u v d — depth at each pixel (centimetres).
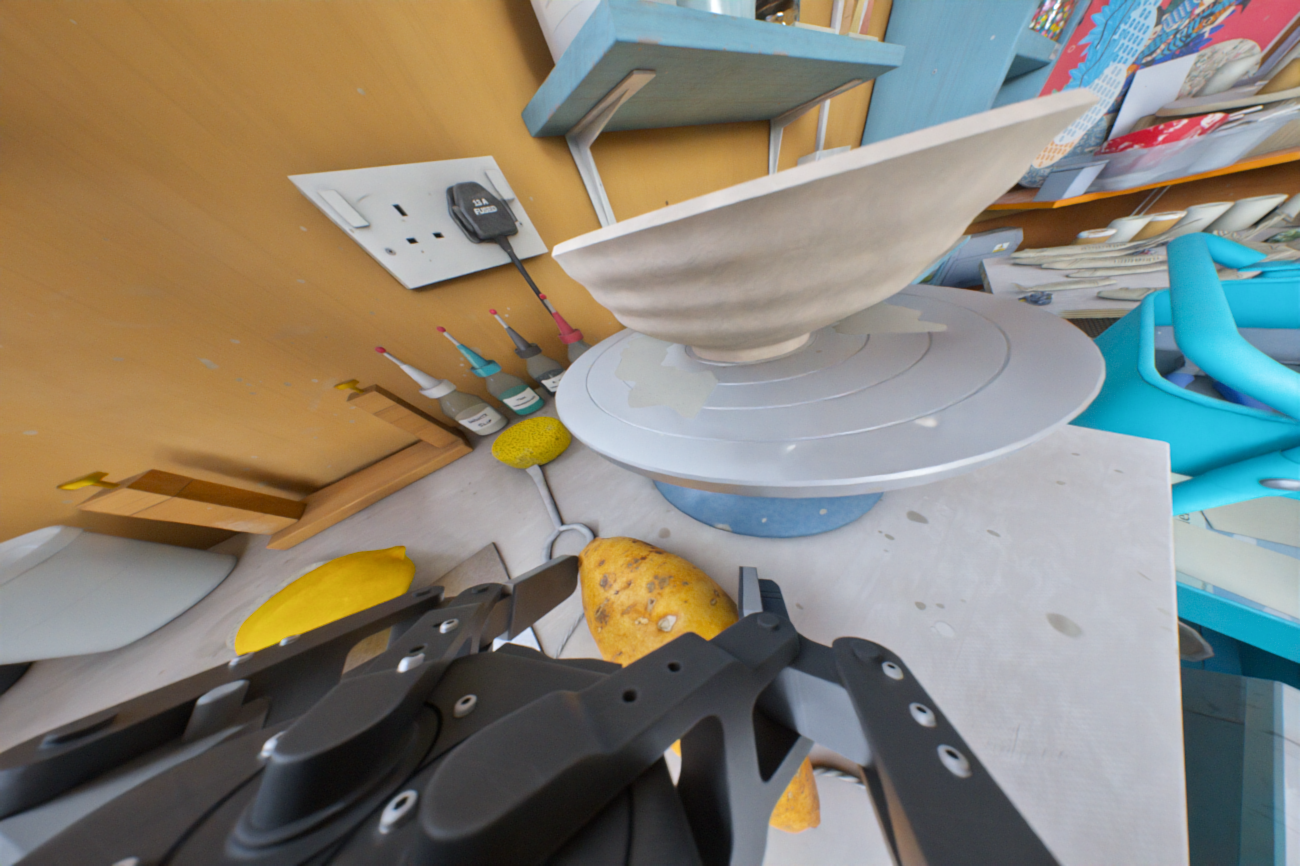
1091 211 94.6
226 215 17.9
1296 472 16.1
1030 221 97.1
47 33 12.9
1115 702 7.9
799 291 5.1
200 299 18.7
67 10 12.9
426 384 24.4
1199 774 16.1
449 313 27.9
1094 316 40.2
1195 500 20.0
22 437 17.2
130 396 18.8
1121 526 11.1
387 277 23.9
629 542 12.0
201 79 15.4
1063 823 6.7
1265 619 25.2
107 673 16.4
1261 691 16.4
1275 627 25.2
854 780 7.7
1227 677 17.9
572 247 5.5
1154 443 13.4
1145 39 59.0
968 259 99.6
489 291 29.2
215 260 18.4
